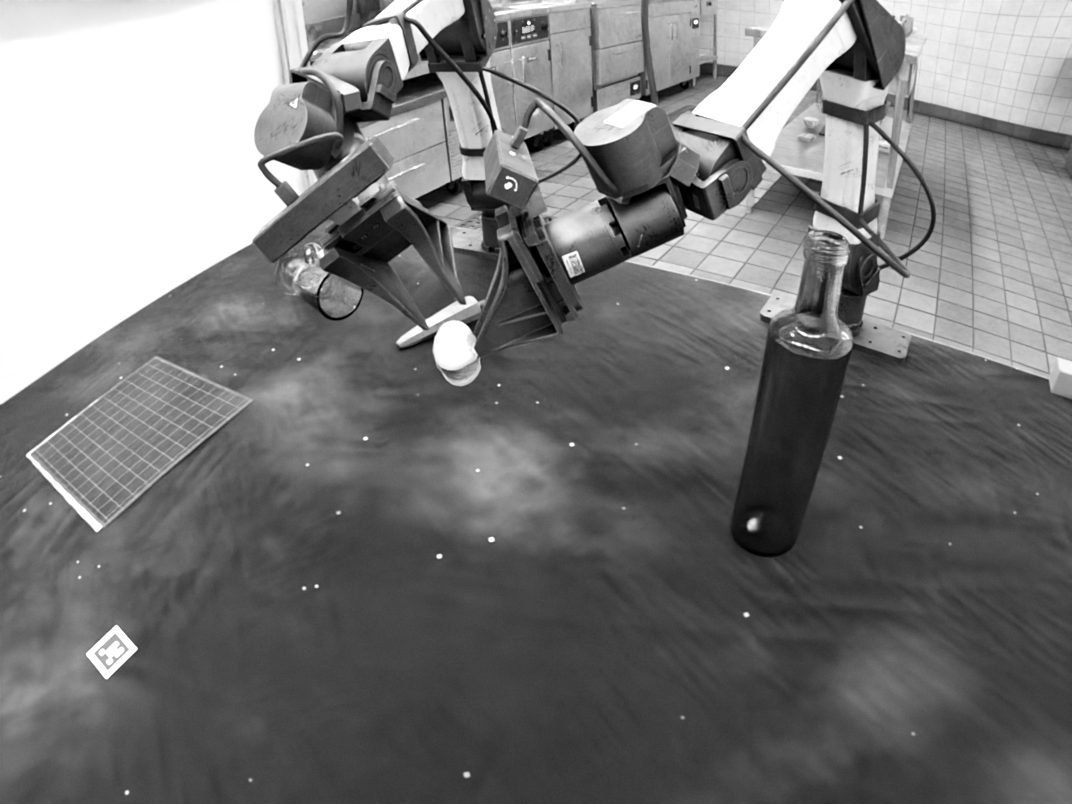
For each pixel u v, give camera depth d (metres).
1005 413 0.651
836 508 0.565
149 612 0.499
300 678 0.455
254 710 0.430
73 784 0.367
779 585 0.504
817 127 3.317
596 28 3.773
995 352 1.970
